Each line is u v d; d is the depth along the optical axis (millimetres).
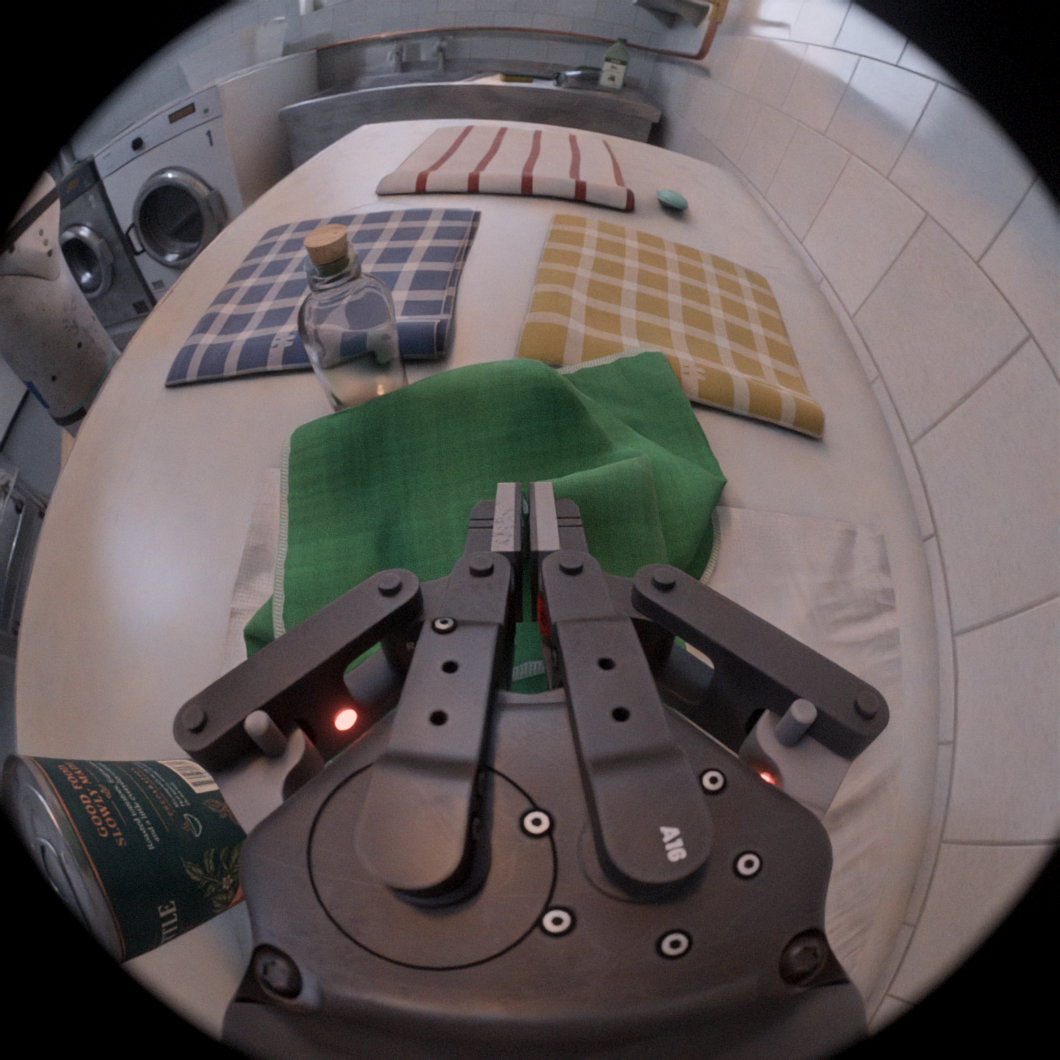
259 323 206
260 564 157
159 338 202
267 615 136
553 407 163
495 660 62
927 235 168
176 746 118
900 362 239
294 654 63
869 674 172
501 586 81
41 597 117
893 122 137
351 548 151
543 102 749
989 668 137
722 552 187
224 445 177
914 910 100
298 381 197
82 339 206
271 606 138
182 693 128
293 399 192
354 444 156
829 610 183
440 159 330
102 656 121
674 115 721
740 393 219
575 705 52
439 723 53
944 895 84
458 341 219
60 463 968
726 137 481
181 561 151
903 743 158
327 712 66
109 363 265
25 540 792
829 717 52
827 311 312
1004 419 138
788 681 59
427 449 163
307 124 715
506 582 82
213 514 163
